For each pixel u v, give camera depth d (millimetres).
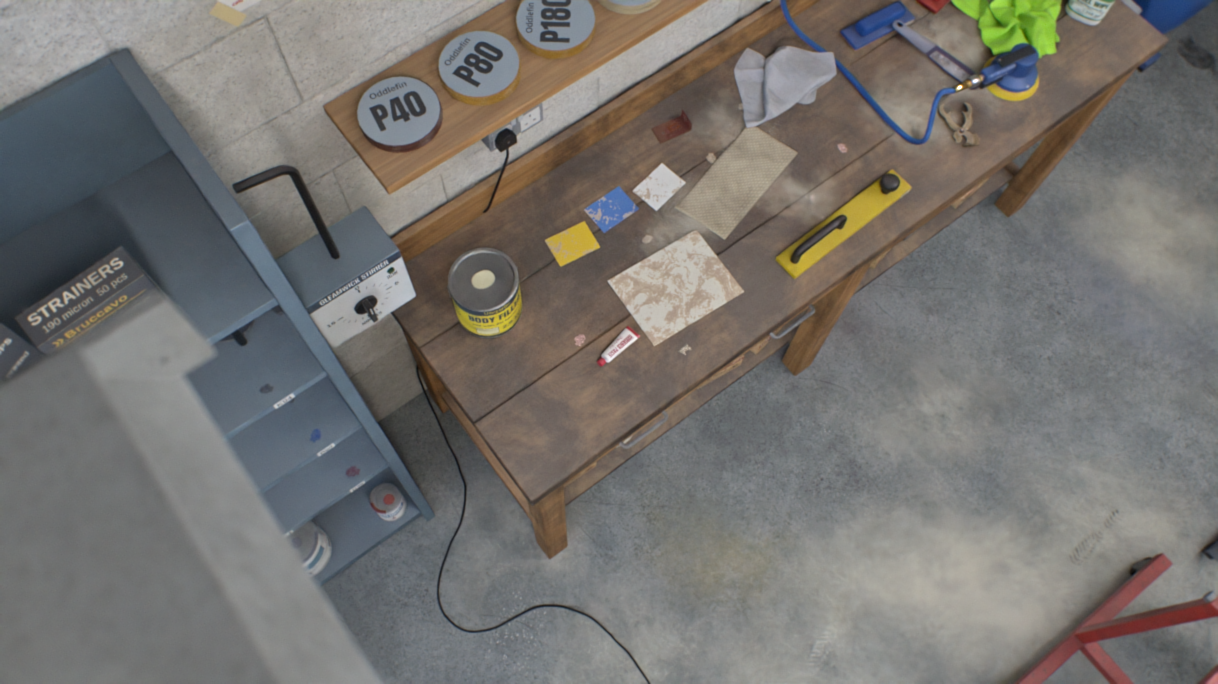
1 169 1453
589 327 2329
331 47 1718
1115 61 2643
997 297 3351
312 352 1742
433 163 1779
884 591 2976
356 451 2433
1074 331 3308
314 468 2415
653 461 3116
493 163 2360
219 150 1741
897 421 3179
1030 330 3307
